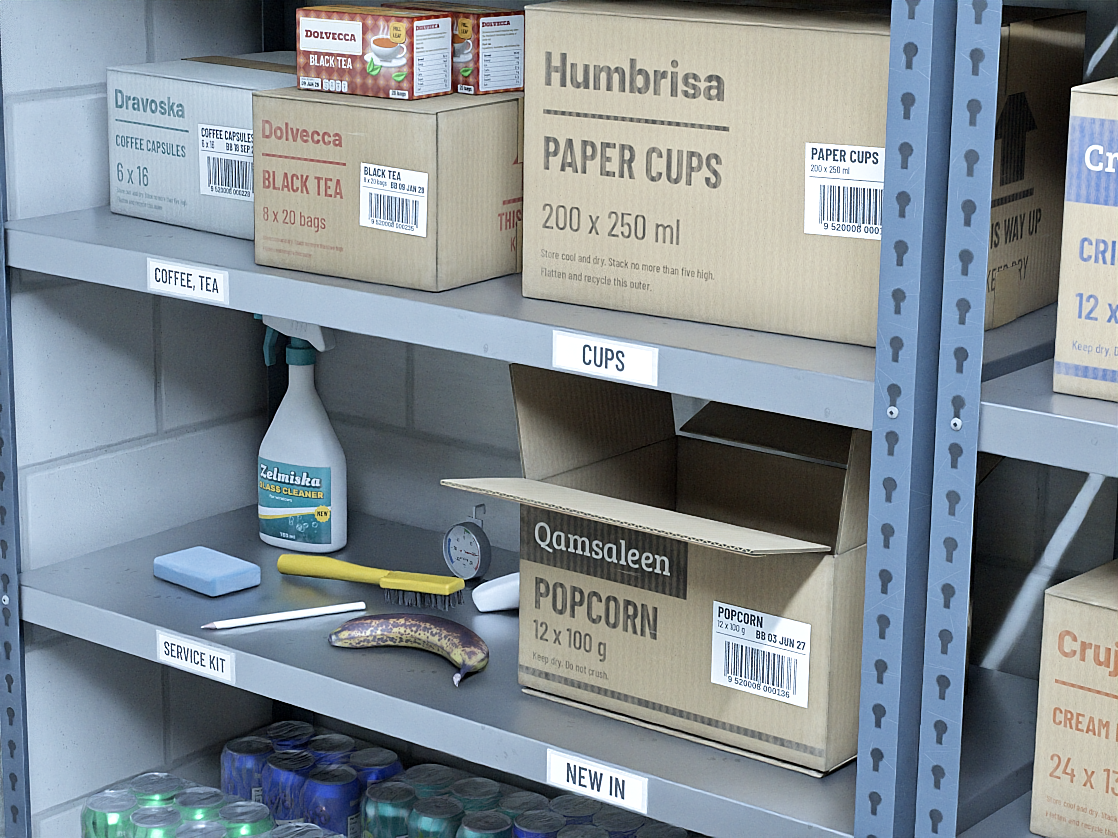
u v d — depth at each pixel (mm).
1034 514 2440
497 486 2243
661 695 2284
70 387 2774
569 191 2235
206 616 2593
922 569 2014
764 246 2138
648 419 2491
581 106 2210
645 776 2201
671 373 2104
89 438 2808
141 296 2835
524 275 2279
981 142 1881
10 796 2758
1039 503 2434
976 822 2173
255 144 2388
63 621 2654
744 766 2219
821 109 2083
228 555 2717
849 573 2165
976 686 2424
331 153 2337
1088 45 2316
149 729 2955
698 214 2167
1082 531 2411
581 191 2228
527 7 2219
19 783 2744
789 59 2091
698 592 2237
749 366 2054
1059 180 2255
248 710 3084
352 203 2334
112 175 2676
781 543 2118
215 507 2982
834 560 2143
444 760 2989
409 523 2953
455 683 2389
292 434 2788
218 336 2940
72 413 2782
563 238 2248
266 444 2809
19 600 2693
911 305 1944
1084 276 1922
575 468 2403
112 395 2824
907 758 2045
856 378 1995
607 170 2209
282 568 2717
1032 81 2174
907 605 2004
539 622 2359
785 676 2194
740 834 2148
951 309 1923
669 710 2282
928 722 2005
